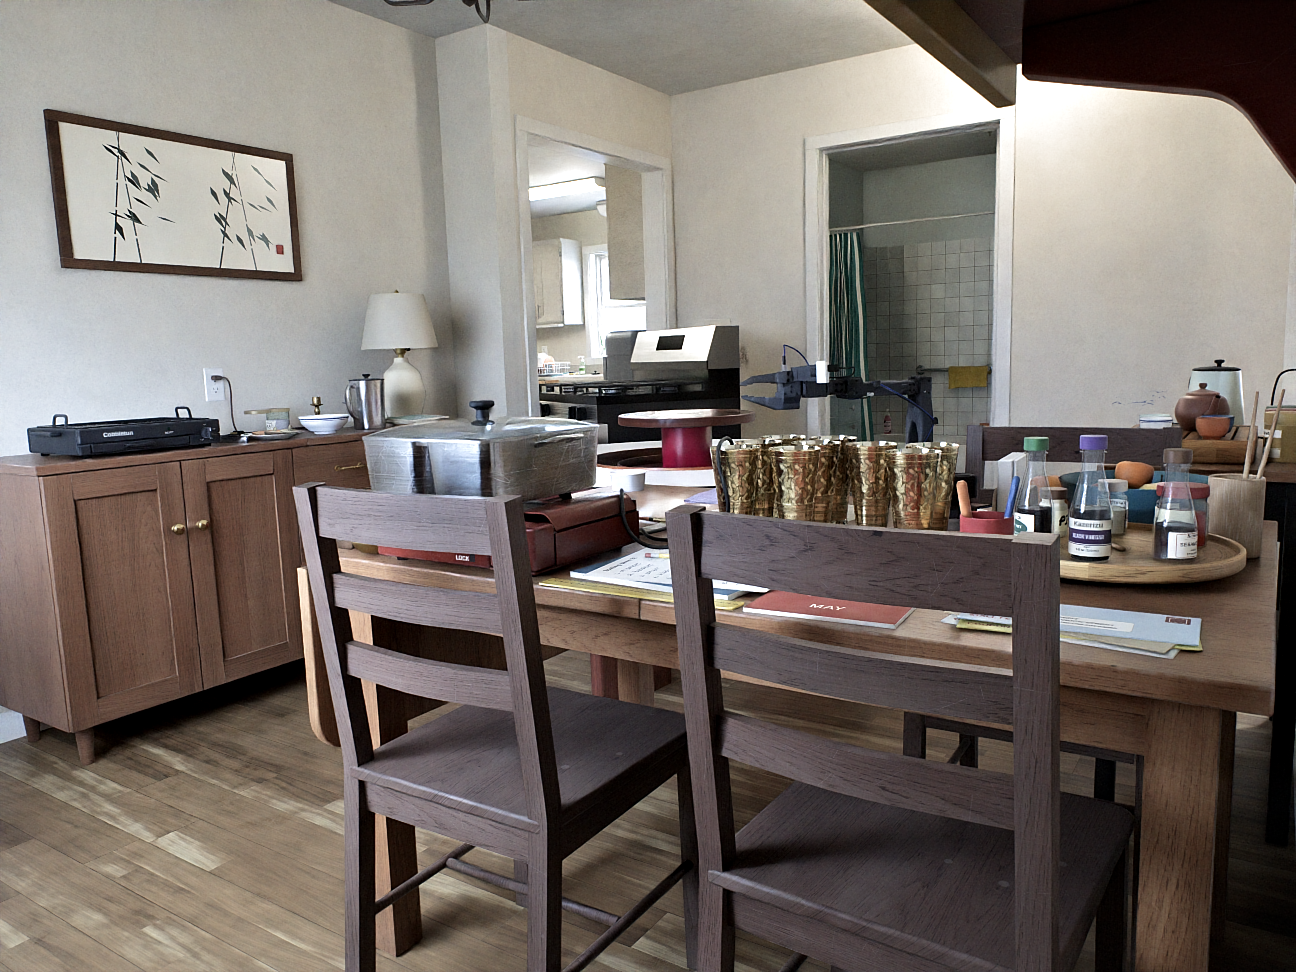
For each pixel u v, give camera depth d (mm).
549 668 3276
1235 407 2440
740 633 1030
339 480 3170
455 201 4087
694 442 3023
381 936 1719
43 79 2778
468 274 4101
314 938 1769
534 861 1266
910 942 985
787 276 4796
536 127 4128
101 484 2526
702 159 4976
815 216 4654
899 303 7320
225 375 3304
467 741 1529
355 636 1646
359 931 1464
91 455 2659
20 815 2303
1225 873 1654
